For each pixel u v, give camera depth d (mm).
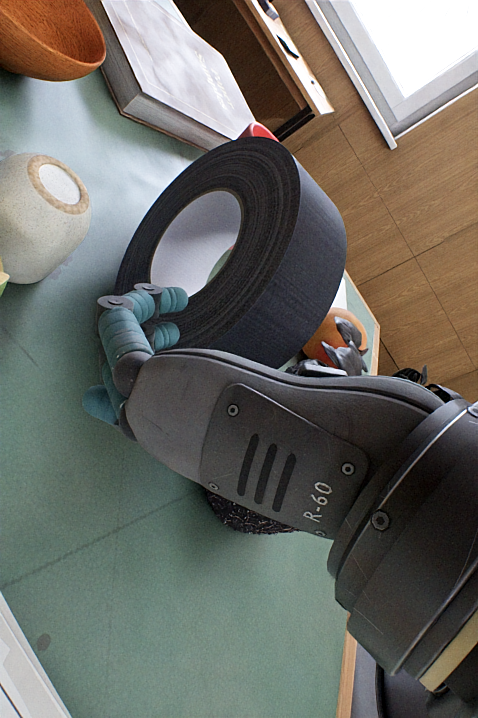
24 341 238
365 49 2057
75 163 335
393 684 453
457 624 70
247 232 236
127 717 197
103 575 219
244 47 2110
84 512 225
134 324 152
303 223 218
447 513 72
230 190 261
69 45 344
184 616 246
